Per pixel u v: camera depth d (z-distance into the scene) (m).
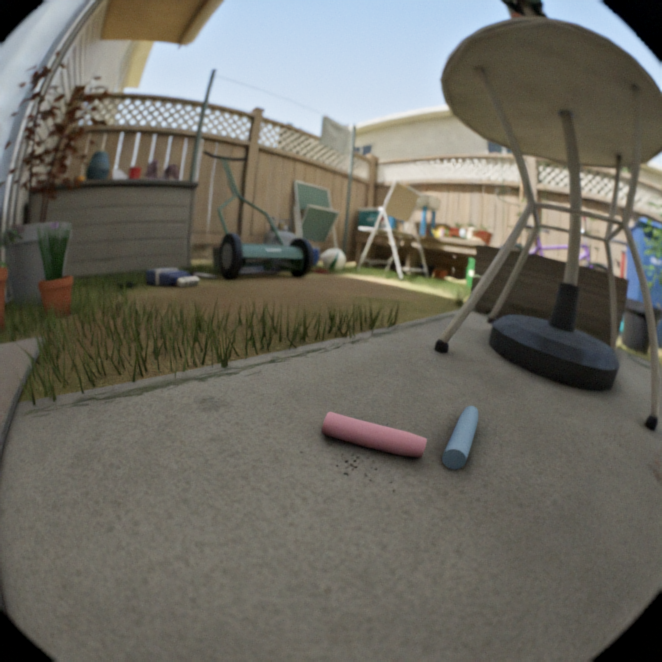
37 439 0.147
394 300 1.127
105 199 1.038
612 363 0.338
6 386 0.176
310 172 2.650
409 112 6.841
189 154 1.773
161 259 1.388
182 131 1.622
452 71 0.391
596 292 0.648
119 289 0.861
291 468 0.210
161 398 0.281
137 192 1.158
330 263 2.279
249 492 0.178
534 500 0.154
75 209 0.928
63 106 0.752
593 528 0.095
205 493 0.168
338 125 2.368
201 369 0.370
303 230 2.678
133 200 1.158
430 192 2.783
